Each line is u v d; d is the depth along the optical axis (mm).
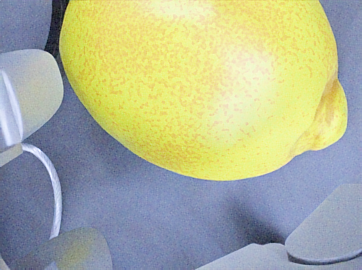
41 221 321
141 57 221
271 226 282
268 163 234
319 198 274
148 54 220
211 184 290
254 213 284
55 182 308
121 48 224
